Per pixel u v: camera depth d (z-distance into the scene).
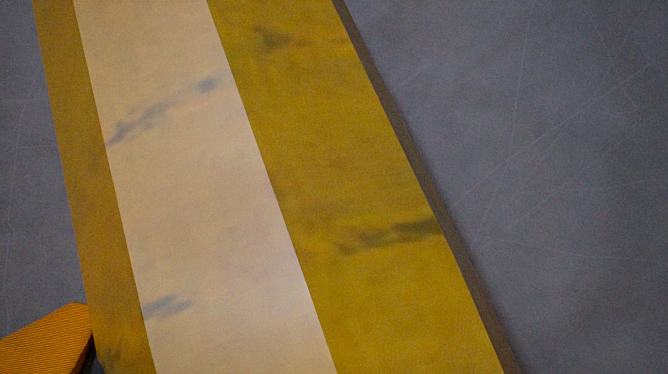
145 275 0.116
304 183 0.117
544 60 0.195
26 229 0.204
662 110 0.191
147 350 0.115
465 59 0.197
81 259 0.128
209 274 0.115
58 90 0.132
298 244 0.114
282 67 0.123
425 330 0.114
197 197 0.117
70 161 0.130
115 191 0.120
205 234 0.116
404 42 0.199
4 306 0.203
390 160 0.121
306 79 0.123
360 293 0.114
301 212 0.116
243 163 0.117
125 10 0.125
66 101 0.130
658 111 0.191
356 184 0.119
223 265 0.115
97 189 0.124
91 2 0.127
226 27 0.123
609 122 0.192
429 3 0.199
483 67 0.196
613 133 0.192
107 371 0.124
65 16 0.129
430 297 0.115
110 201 0.121
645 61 0.193
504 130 0.194
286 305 0.112
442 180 0.195
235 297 0.114
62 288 0.202
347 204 0.117
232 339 0.113
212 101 0.120
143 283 0.116
